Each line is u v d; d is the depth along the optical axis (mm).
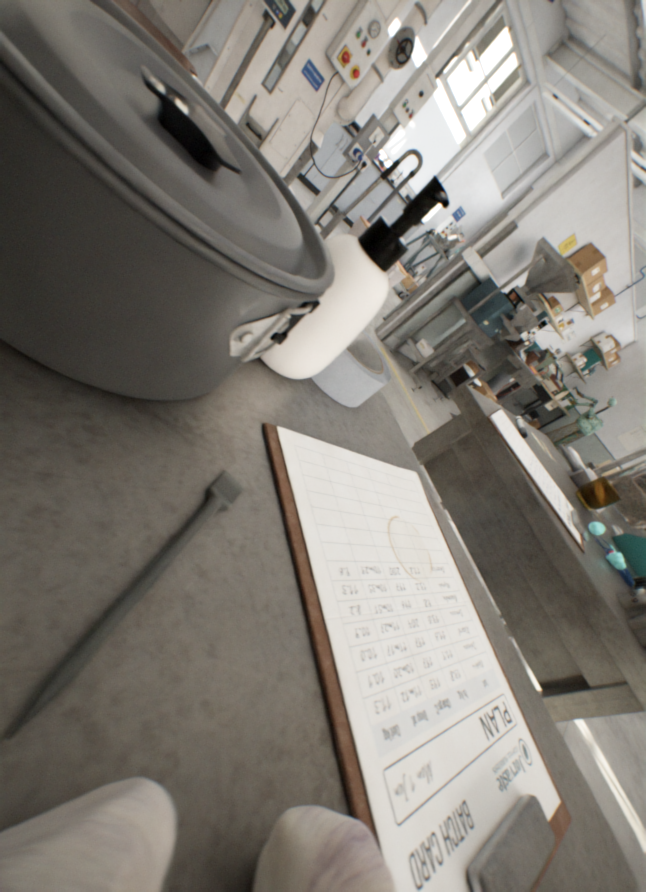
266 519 244
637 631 633
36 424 174
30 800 115
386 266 292
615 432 6638
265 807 156
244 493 242
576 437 6992
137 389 204
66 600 146
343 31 2161
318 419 361
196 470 225
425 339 4314
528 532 731
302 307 245
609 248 4018
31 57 130
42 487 161
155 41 229
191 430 239
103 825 87
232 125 262
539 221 3323
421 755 222
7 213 140
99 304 160
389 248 280
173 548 180
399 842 184
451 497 868
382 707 220
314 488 288
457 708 268
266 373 339
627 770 2587
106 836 85
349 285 283
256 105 2342
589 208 3402
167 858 95
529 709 348
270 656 194
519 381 4787
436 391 4294
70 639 141
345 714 202
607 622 621
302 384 376
